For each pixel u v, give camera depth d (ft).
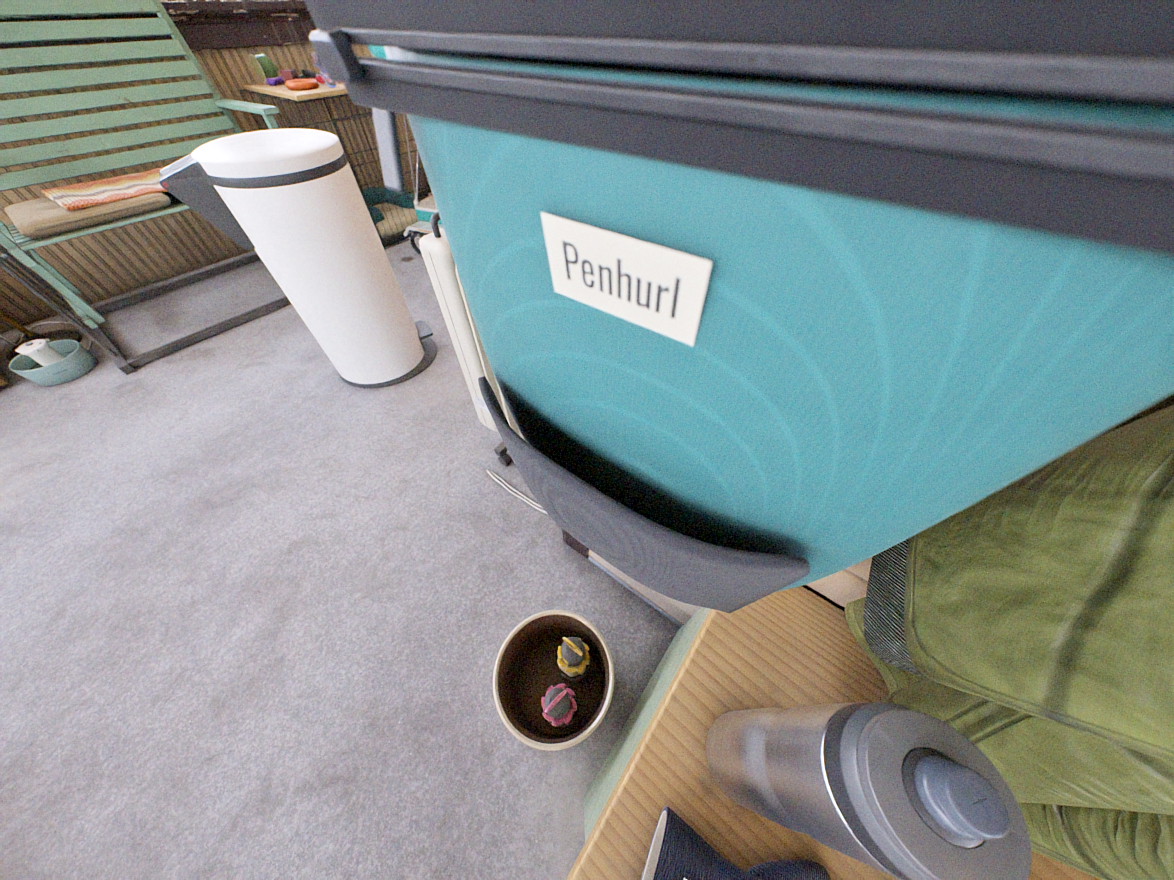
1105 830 0.699
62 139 4.949
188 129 5.197
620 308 0.407
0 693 2.558
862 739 0.555
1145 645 0.471
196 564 3.134
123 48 4.616
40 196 5.027
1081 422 0.277
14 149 4.300
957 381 0.277
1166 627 0.460
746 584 0.621
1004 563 0.653
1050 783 0.655
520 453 0.687
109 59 4.569
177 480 3.680
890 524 0.439
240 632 2.797
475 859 2.056
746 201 0.266
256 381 4.623
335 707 2.499
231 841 2.104
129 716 2.473
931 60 0.169
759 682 1.293
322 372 4.728
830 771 0.580
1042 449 0.305
